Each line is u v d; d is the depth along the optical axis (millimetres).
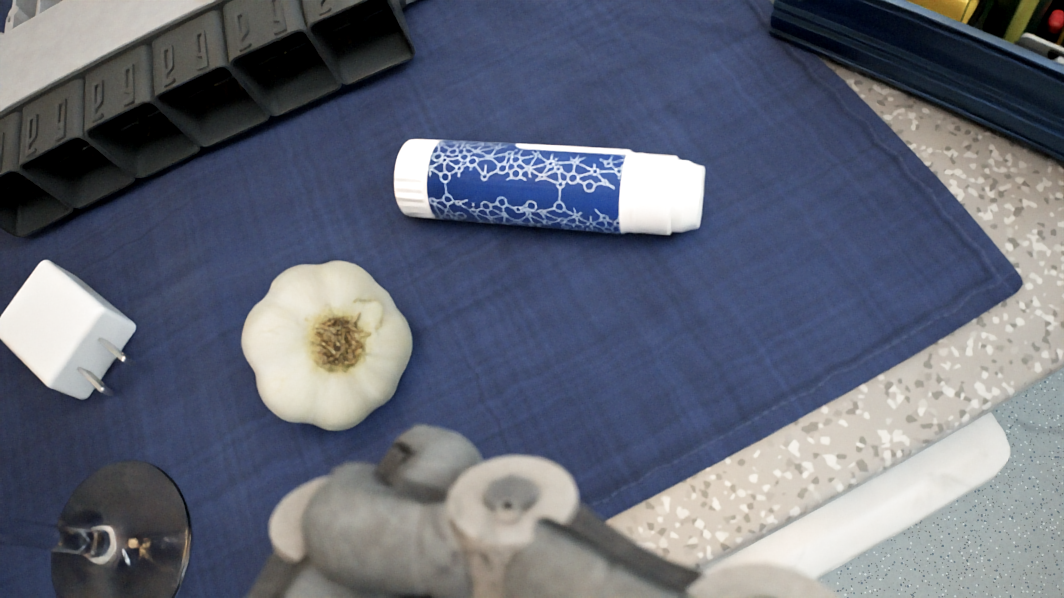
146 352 252
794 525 237
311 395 200
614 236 233
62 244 282
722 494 199
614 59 261
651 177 210
